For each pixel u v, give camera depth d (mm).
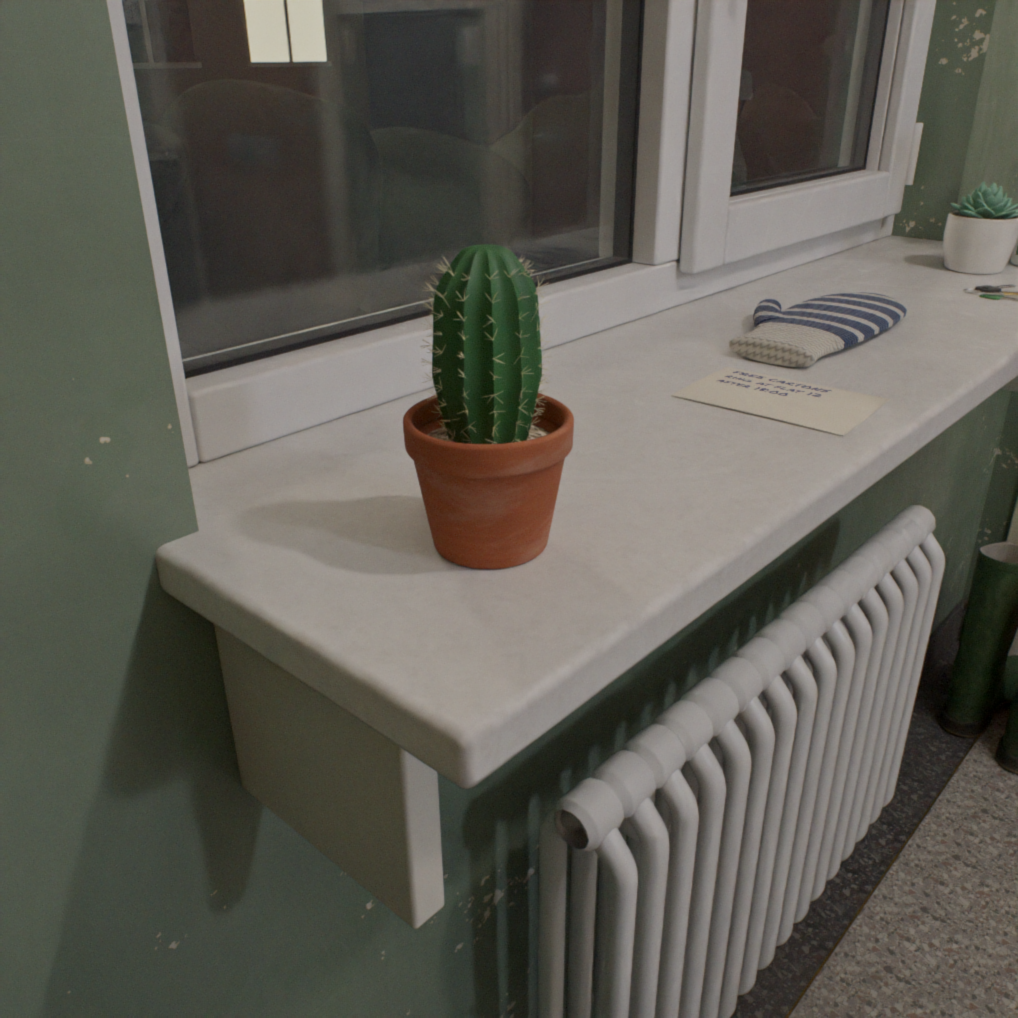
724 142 934
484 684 402
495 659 419
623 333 906
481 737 378
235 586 477
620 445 647
